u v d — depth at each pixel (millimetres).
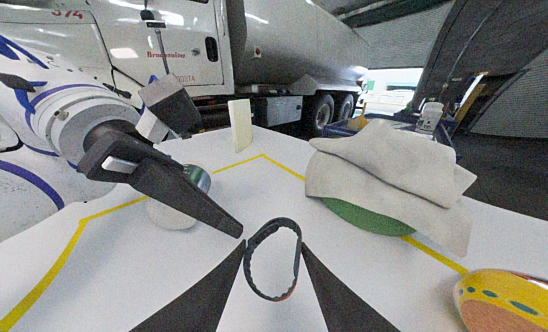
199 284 66
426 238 187
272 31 1522
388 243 191
